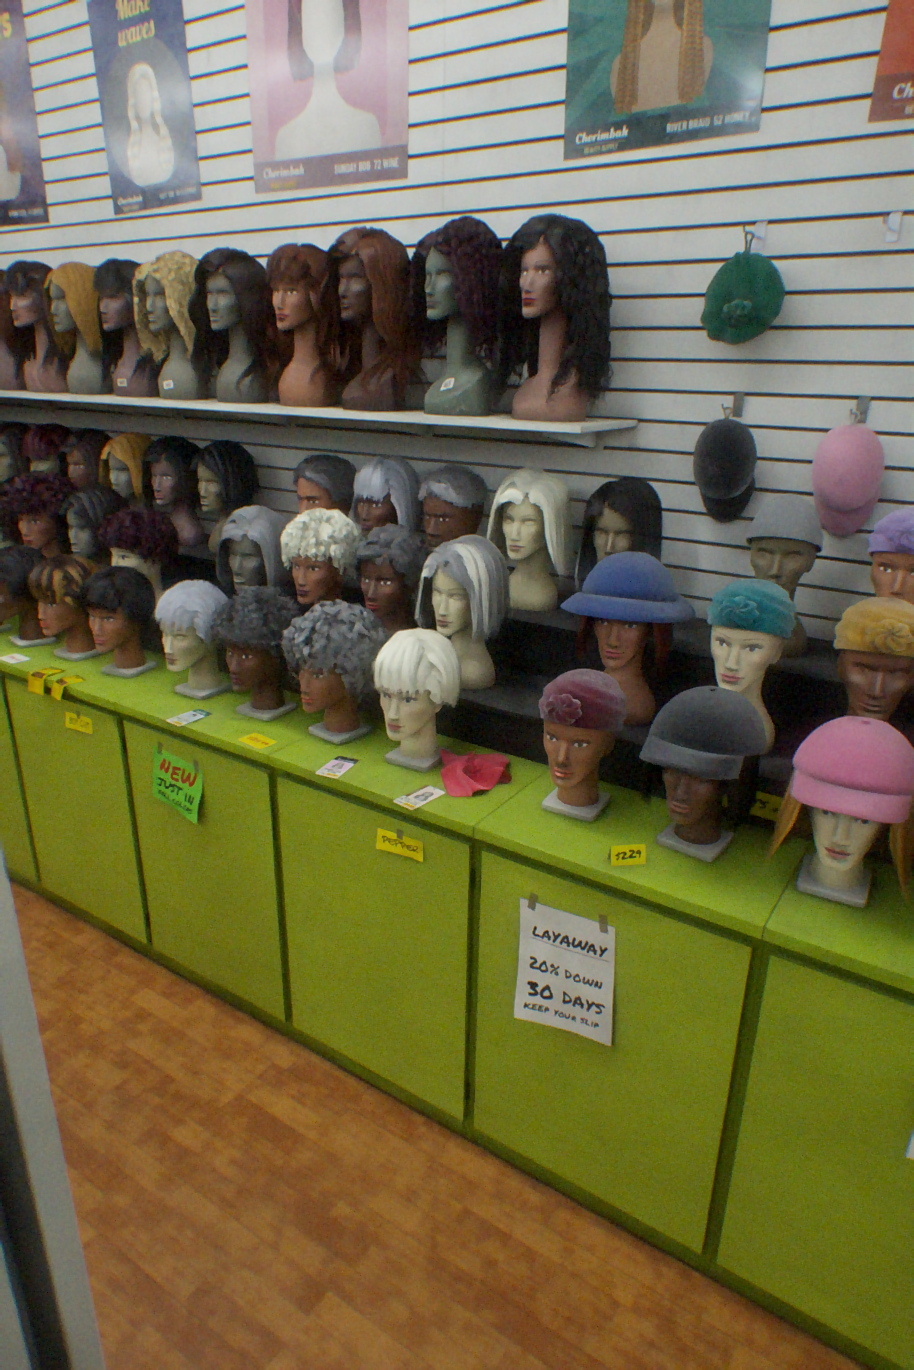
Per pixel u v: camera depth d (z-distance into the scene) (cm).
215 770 227.8
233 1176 205.4
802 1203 163.9
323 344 251.5
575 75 215.9
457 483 242.3
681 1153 177.0
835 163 191.2
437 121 240.9
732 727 157.6
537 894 178.4
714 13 195.6
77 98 312.7
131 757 248.5
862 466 194.2
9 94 331.6
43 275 321.2
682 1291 181.6
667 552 238.6
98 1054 240.5
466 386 231.8
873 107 184.4
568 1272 185.0
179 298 278.3
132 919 275.4
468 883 188.6
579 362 212.6
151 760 243.2
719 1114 168.7
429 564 214.6
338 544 238.7
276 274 249.3
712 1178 174.3
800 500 197.2
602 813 187.4
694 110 203.4
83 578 266.4
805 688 196.8
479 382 231.7
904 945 146.2
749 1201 170.8
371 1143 214.7
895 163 185.2
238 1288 180.7
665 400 226.9
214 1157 210.2
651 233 216.8
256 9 260.9
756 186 202.2
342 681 212.7
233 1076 234.0
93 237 328.9
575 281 204.5
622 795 195.3
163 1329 172.9
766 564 198.4
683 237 213.0
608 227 222.2
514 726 211.2
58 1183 22.1
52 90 318.5
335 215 266.6
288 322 253.9
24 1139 20.9
